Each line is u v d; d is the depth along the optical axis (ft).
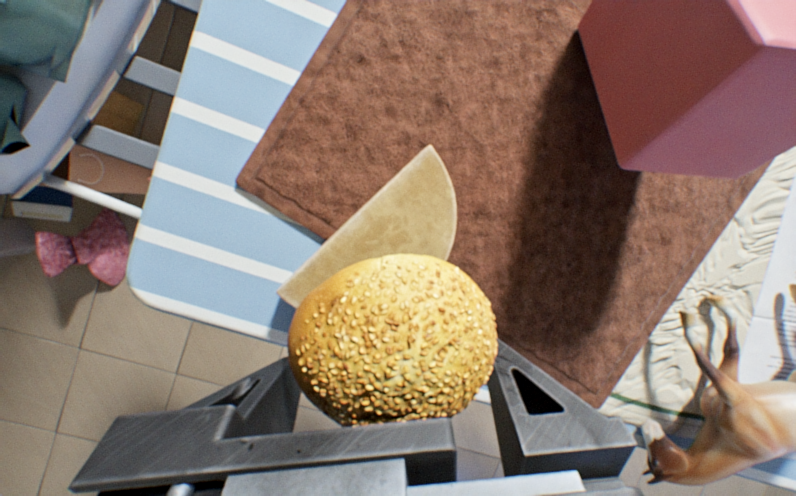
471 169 0.798
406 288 0.317
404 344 0.307
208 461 0.247
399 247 0.704
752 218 0.906
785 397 0.816
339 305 0.323
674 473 0.887
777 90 0.449
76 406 3.587
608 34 0.664
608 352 0.894
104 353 3.550
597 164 0.828
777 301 0.945
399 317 0.308
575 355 0.885
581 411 0.337
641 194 0.849
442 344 0.313
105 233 3.170
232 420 0.280
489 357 0.360
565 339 0.876
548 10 0.772
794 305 0.952
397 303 0.310
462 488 0.242
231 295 0.789
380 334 0.307
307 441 0.254
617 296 0.877
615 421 0.326
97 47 0.687
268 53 0.735
